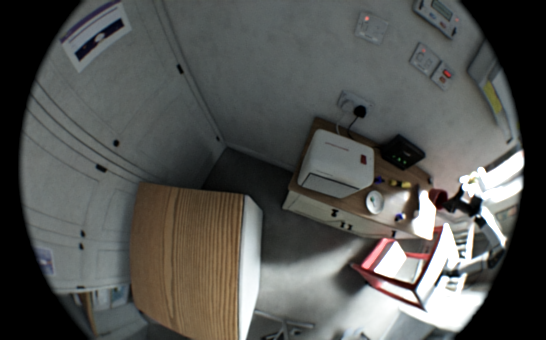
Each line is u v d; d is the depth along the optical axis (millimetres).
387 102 394
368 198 477
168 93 612
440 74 154
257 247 874
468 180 297
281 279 987
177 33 409
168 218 482
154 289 334
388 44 218
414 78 246
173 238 449
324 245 1098
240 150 1462
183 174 1017
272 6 260
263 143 1150
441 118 261
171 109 687
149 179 691
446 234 314
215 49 488
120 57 243
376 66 307
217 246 446
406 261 891
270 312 838
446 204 295
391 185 498
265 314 804
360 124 563
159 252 417
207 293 363
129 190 552
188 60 585
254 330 734
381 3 116
